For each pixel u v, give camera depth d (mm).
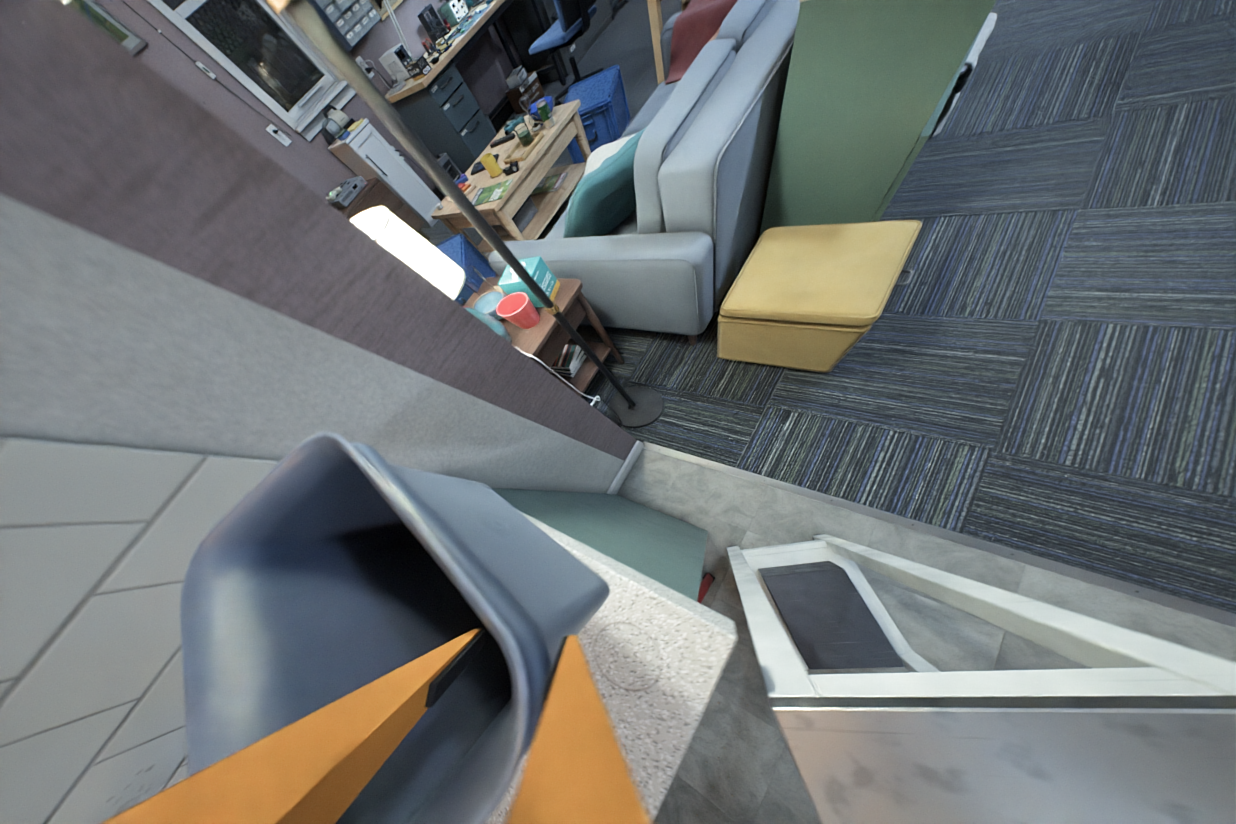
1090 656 251
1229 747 164
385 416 338
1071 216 1024
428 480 205
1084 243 982
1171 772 167
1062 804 175
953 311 1042
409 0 2327
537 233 1941
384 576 205
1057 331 922
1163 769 168
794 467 1035
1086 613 706
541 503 560
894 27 599
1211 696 178
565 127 1785
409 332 321
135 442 206
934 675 238
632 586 279
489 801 69
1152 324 853
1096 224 990
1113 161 1042
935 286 1093
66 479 186
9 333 159
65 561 199
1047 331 930
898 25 596
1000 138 1217
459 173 2783
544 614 126
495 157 1817
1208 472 721
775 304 856
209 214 192
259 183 203
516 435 546
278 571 175
